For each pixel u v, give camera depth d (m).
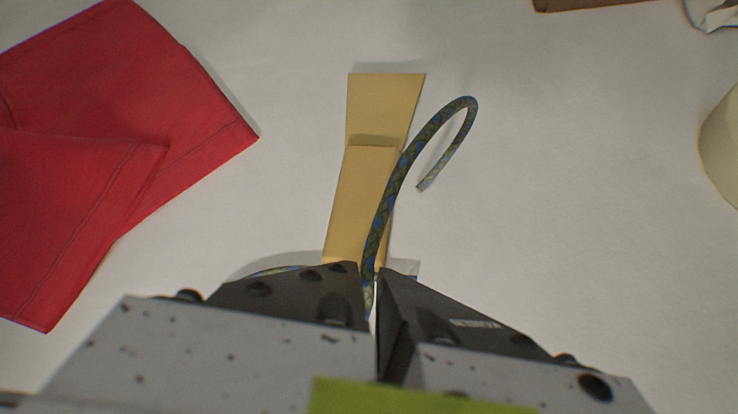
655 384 0.163
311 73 0.277
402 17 0.295
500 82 0.253
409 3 0.302
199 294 0.075
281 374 0.058
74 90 0.291
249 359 0.059
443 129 0.240
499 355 0.077
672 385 0.162
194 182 0.238
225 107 0.264
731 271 0.181
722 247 0.187
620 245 0.193
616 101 0.235
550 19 0.276
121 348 0.056
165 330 0.060
